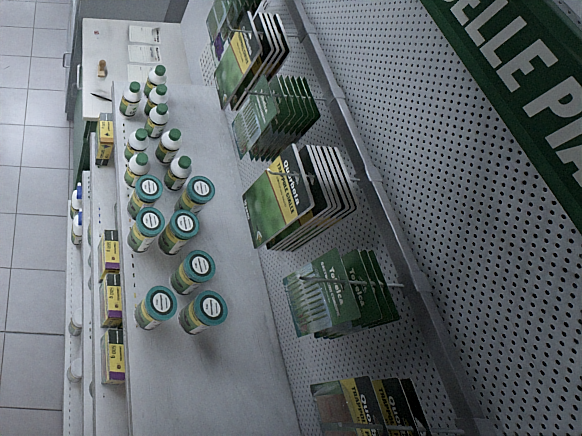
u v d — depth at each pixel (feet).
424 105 2.365
